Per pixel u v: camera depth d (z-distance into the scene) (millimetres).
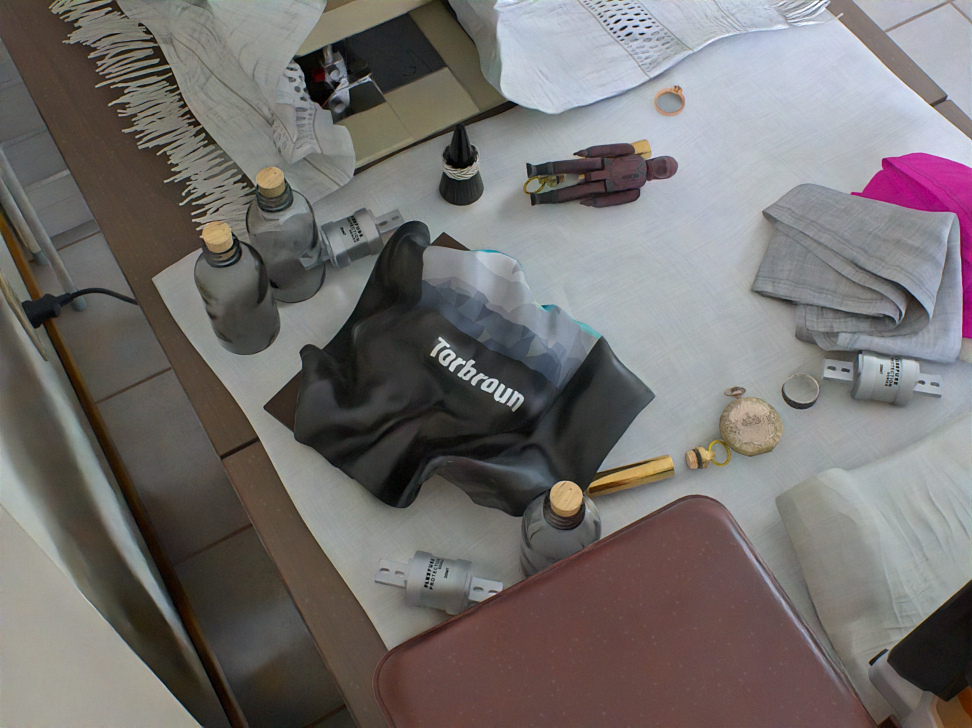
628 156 761
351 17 716
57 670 292
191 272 747
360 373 680
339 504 671
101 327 1605
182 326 728
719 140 799
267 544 662
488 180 782
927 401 702
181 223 768
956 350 691
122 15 850
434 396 671
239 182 784
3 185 1495
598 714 509
